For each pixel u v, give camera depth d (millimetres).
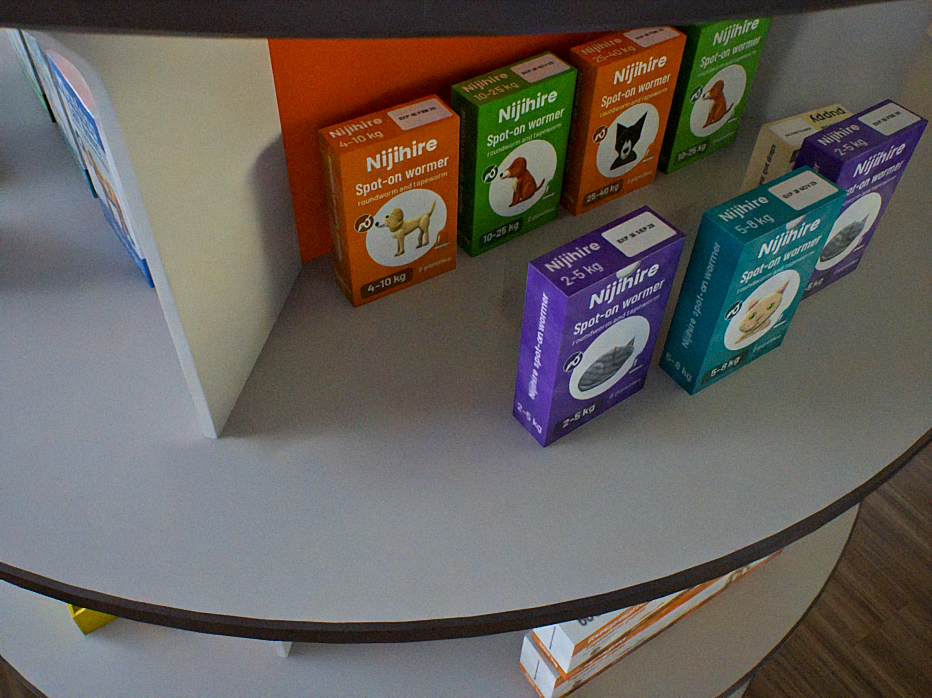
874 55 639
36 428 473
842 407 495
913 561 1956
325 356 513
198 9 178
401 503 446
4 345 514
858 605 1882
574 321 403
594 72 524
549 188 576
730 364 501
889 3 610
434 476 457
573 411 464
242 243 458
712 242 431
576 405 462
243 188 447
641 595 422
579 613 418
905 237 598
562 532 436
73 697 665
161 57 345
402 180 490
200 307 420
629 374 478
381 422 481
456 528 436
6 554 422
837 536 775
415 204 508
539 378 441
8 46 747
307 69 476
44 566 418
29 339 517
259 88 446
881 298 556
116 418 479
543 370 434
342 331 527
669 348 497
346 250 508
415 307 542
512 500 448
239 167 438
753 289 452
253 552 425
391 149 471
